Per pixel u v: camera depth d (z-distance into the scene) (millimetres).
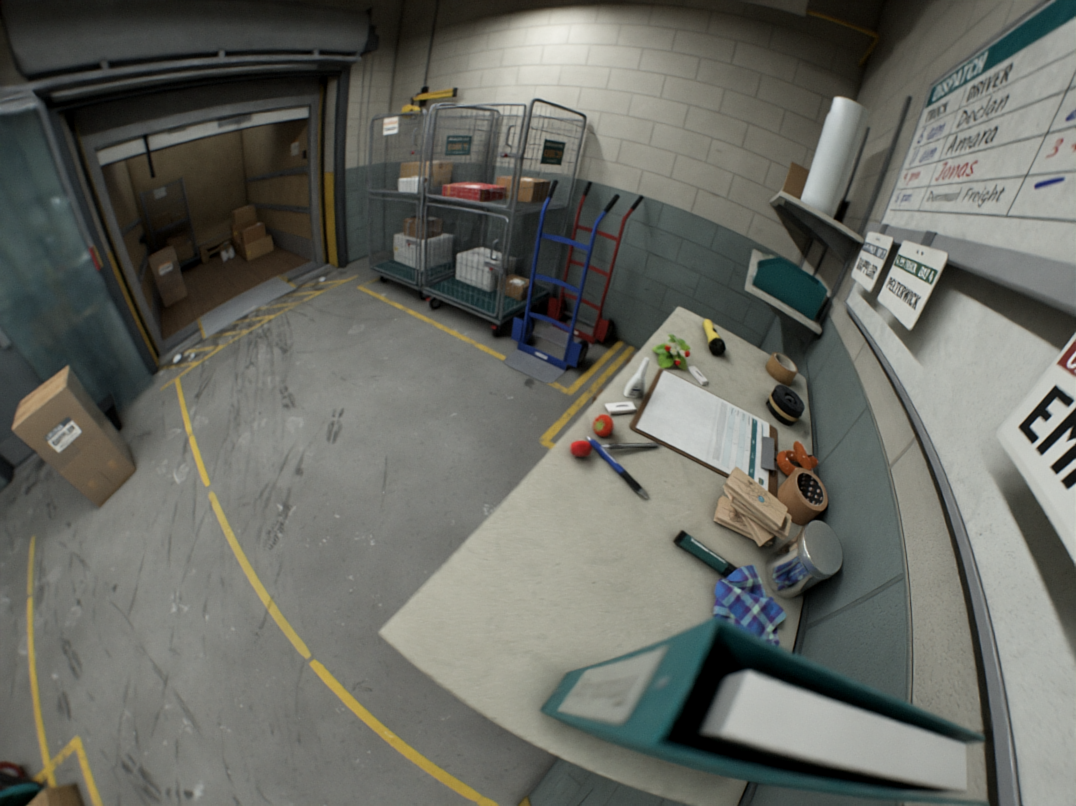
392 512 1441
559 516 465
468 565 393
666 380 724
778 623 353
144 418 1302
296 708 692
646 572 420
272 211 3494
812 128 1068
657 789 202
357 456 1610
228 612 841
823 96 888
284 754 533
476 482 1646
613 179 2022
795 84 938
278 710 653
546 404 2110
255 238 3345
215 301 2546
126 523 818
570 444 561
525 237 2685
